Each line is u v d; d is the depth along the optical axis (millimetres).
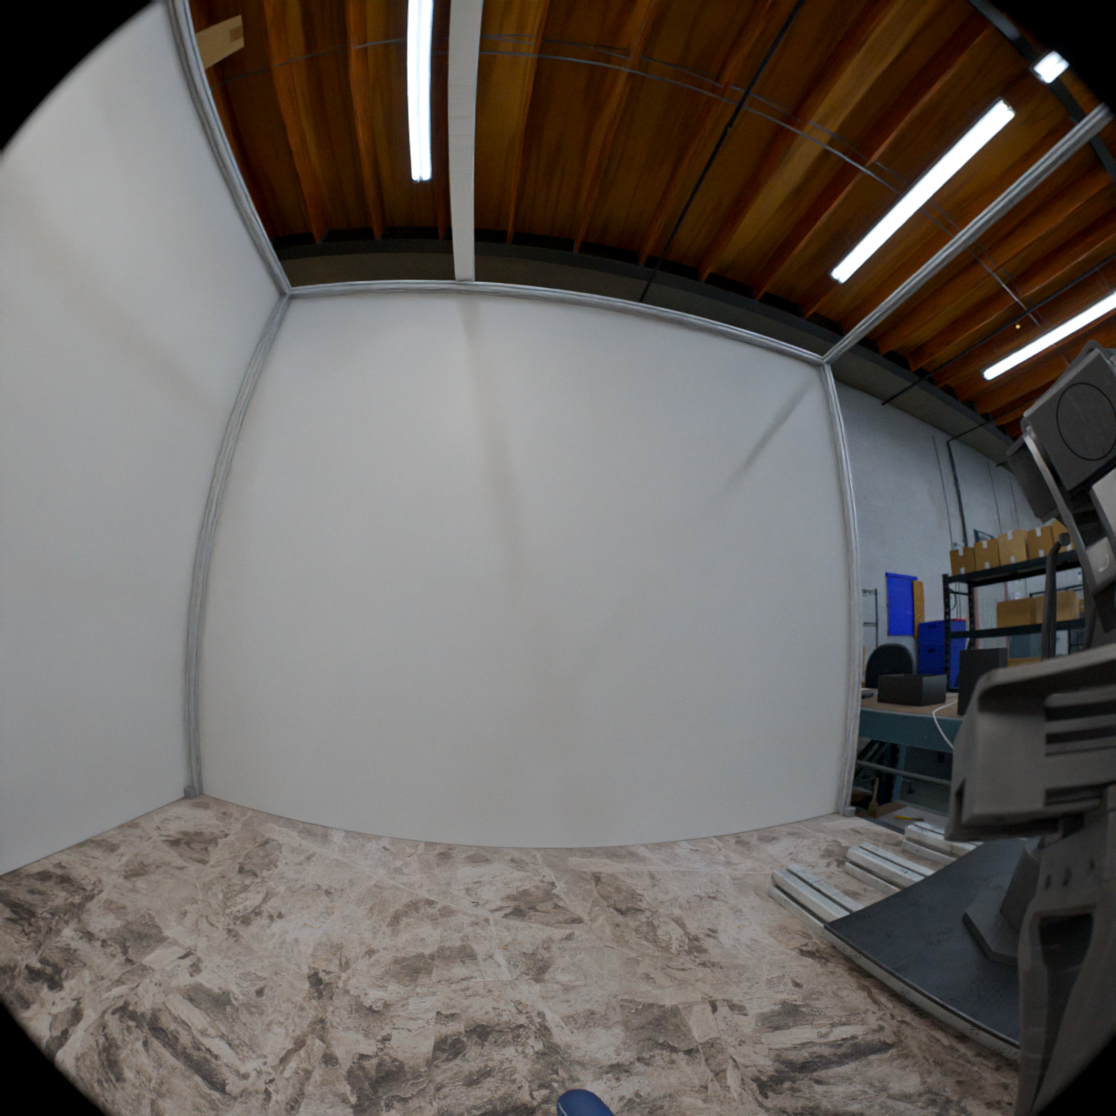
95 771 287
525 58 1438
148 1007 88
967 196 1575
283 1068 111
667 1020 234
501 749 625
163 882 257
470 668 637
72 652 279
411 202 2744
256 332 615
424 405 686
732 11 853
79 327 208
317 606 611
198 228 342
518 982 288
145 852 289
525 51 1375
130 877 228
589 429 725
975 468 5240
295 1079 105
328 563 623
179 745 494
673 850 606
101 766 302
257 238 493
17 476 174
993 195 1333
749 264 3326
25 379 150
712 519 736
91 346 241
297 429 644
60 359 196
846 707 730
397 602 633
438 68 1339
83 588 304
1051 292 1897
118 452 345
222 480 601
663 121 1950
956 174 1433
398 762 596
